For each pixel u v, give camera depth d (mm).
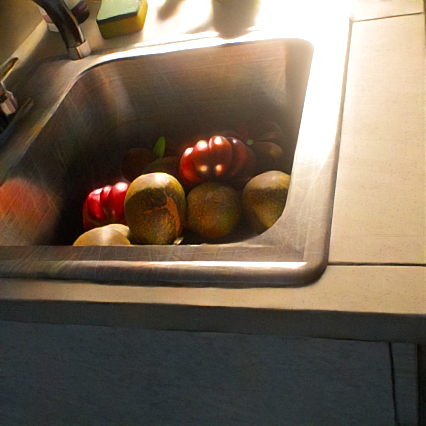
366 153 513
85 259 507
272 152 742
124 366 544
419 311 382
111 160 859
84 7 940
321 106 581
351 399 484
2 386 652
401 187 470
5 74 736
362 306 396
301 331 424
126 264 486
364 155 512
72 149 770
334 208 473
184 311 444
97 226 720
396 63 606
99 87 819
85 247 519
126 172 842
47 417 685
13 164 664
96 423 660
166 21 855
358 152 517
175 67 781
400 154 500
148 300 454
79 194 776
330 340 432
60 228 732
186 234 746
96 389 595
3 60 902
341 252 437
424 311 380
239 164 684
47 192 714
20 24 945
